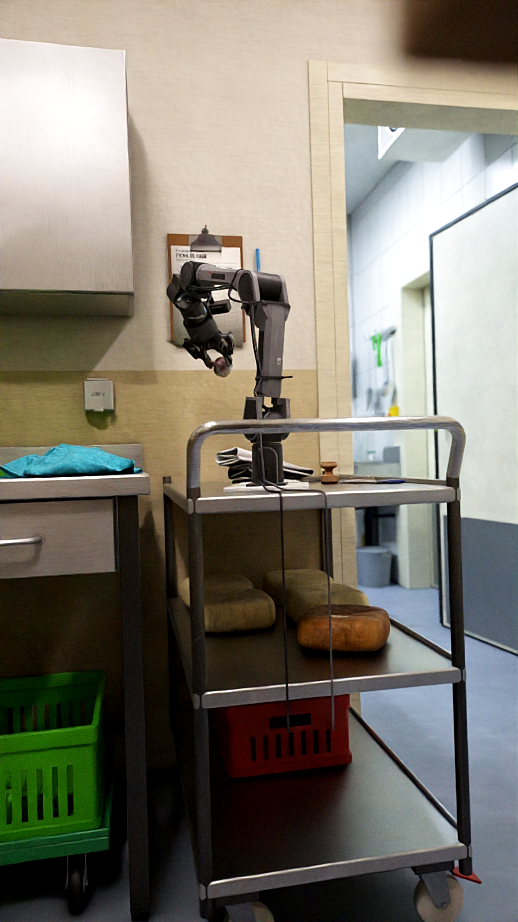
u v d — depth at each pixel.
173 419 2.035
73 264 1.707
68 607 1.977
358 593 1.626
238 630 1.565
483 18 0.119
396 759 1.612
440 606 3.584
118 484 1.315
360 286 5.356
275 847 1.278
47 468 1.347
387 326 4.833
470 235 3.248
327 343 2.123
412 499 1.250
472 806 1.768
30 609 1.957
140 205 2.014
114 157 1.726
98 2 1.989
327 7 2.125
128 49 2.006
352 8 2.141
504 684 2.677
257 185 2.083
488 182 3.457
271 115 2.091
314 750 1.663
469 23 0.121
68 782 1.608
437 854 1.261
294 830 1.334
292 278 2.106
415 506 4.603
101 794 1.514
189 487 1.171
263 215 2.087
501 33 0.124
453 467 1.259
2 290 1.683
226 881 1.185
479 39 0.125
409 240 4.420
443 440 3.518
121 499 1.340
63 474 1.343
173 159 2.033
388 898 1.415
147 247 2.018
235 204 2.070
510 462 3.024
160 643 2.030
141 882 1.351
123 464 1.412
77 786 1.404
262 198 2.086
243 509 1.188
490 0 0.115
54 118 1.697
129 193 1.734
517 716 2.353
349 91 2.134
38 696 1.756
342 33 2.135
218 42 2.058
